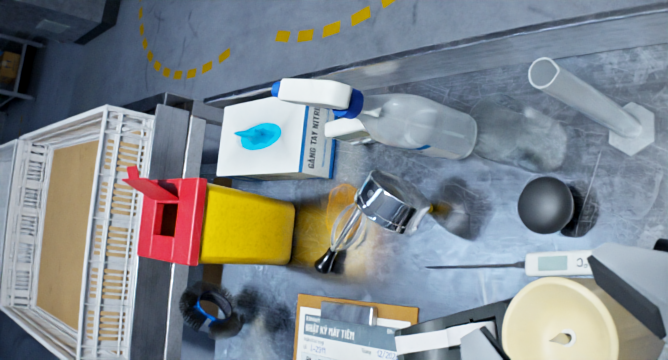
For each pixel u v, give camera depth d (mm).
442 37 1930
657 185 539
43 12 3975
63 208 1697
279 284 944
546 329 473
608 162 583
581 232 594
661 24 504
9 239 1767
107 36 4352
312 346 861
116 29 4226
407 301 752
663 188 534
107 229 1209
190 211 816
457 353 639
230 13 2981
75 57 4910
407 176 786
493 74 708
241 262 870
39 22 4190
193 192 818
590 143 602
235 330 956
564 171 620
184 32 3339
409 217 672
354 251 835
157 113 1267
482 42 630
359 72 785
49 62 5606
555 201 569
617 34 549
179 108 1373
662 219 530
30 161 1884
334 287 853
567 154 620
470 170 713
